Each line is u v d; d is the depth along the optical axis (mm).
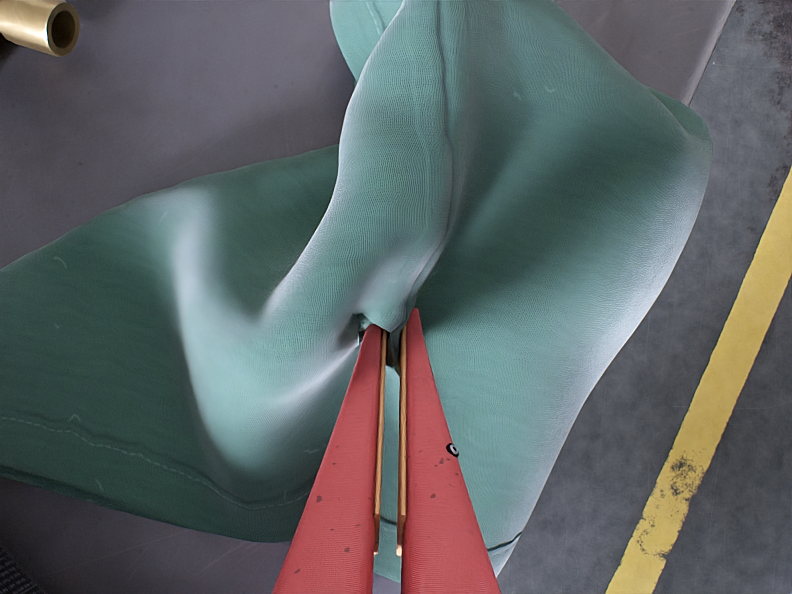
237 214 177
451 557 121
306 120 213
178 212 187
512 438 190
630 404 1031
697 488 1012
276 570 194
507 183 179
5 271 197
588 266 187
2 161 212
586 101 177
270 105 213
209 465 190
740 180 1078
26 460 194
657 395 1032
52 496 198
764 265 1058
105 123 214
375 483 137
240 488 182
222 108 214
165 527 196
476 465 189
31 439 195
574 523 1008
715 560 997
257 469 178
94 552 195
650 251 197
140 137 213
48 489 195
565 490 1015
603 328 198
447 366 188
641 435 1024
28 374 195
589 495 1013
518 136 175
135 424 195
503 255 183
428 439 144
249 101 214
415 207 148
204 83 215
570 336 191
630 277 196
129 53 217
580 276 187
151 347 195
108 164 212
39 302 193
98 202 210
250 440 171
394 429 188
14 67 217
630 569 997
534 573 999
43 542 196
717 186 1077
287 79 215
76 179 211
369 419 148
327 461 139
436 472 137
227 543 195
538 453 194
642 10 216
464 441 189
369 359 163
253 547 195
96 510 197
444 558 121
